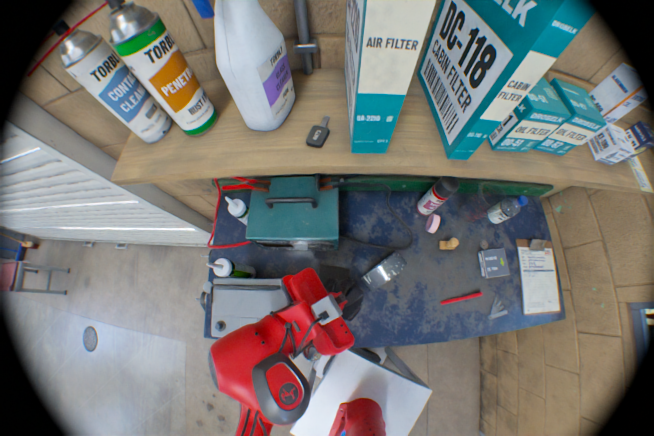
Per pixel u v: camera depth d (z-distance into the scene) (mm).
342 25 274
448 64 236
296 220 582
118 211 890
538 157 283
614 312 489
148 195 736
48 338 1318
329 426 585
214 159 287
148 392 1240
